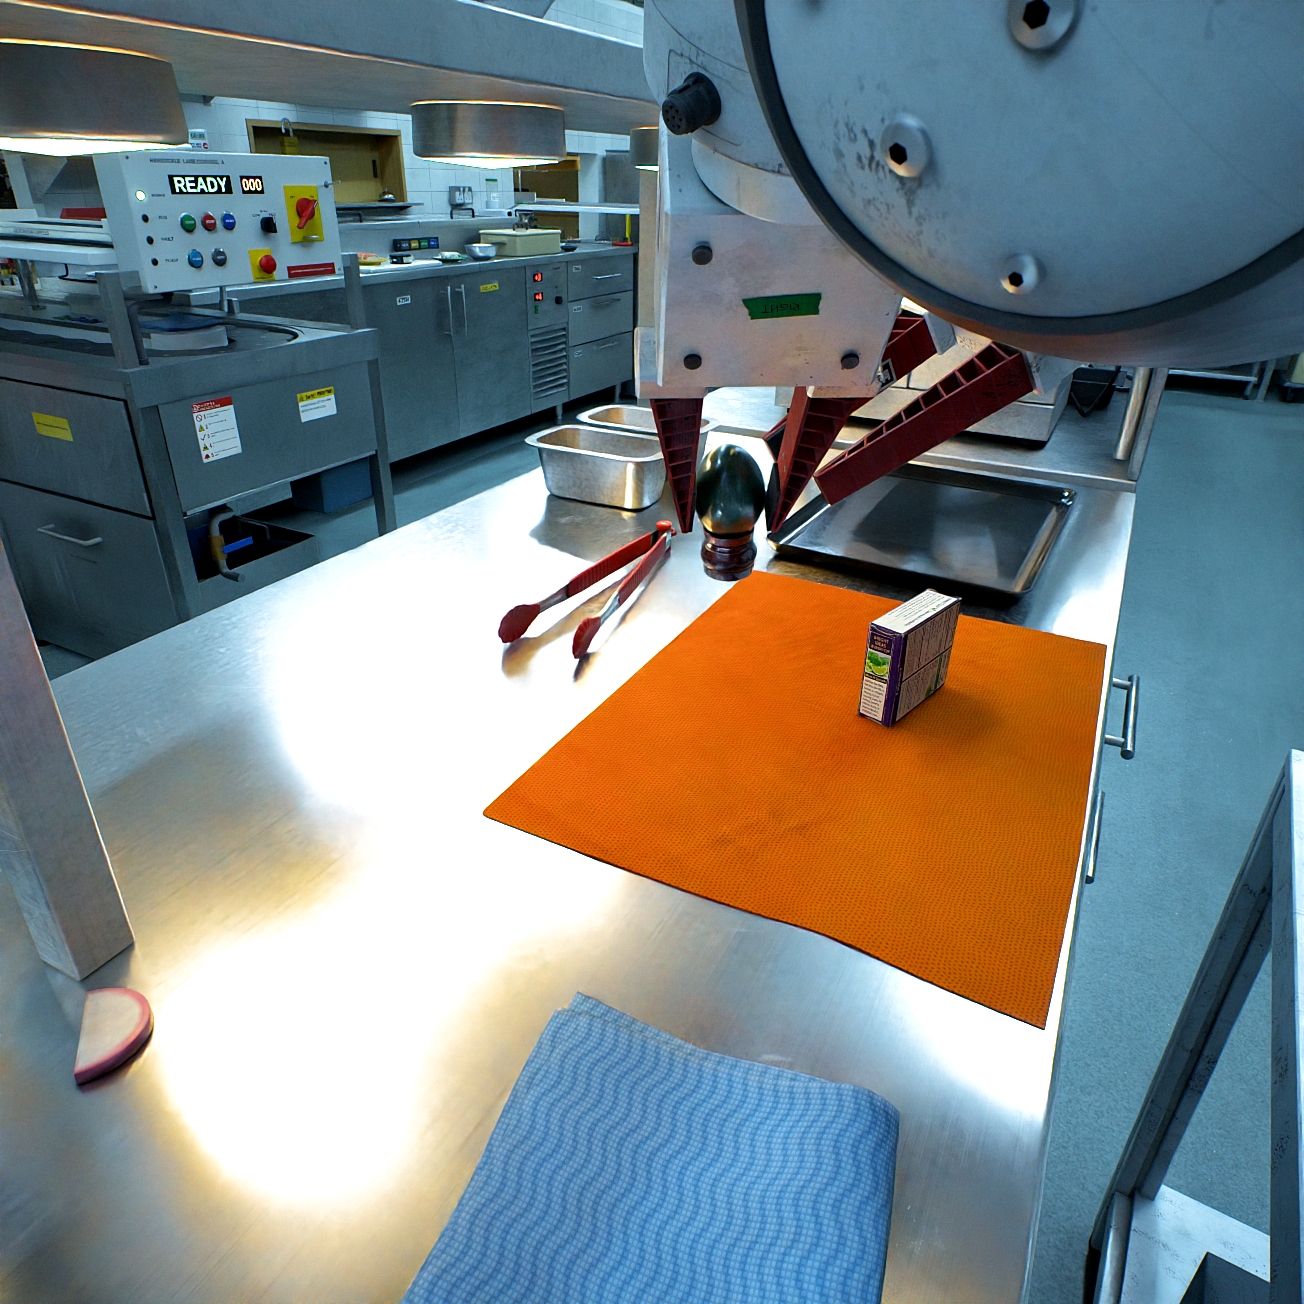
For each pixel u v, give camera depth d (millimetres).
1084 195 86
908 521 1000
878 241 108
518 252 4101
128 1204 330
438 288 3673
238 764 575
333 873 488
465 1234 315
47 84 396
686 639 741
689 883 485
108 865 418
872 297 280
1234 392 5937
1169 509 3750
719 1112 360
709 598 816
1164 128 79
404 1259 316
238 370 2053
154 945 440
